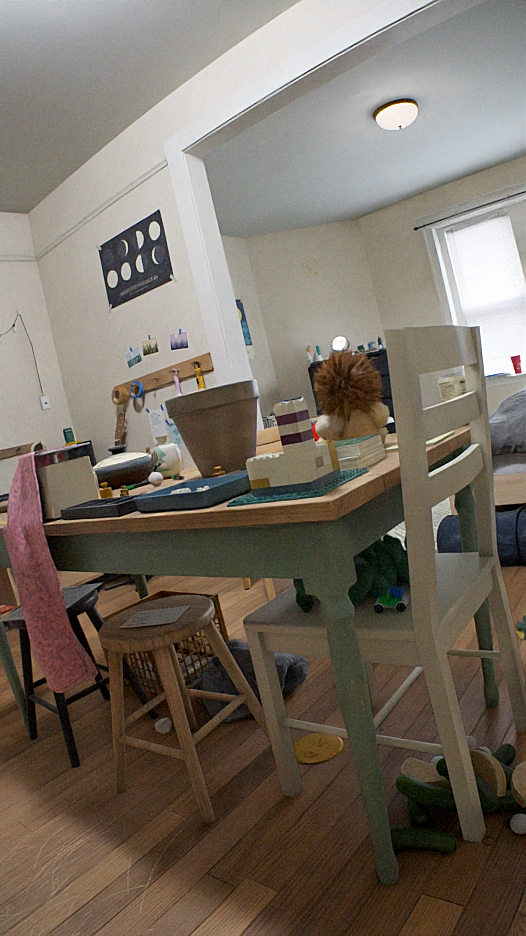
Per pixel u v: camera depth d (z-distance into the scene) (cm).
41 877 106.4
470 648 170.6
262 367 572.8
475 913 78.0
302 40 222.2
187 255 293.9
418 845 94.1
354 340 593.4
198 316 299.0
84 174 331.2
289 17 222.5
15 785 145.4
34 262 381.2
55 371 389.4
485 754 103.4
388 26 197.3
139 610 142.3
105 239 331.8
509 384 525.4
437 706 92.7
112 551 114.7
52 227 363.2
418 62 284.8
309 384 592.7
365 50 212.5
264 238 573.2
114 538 113.1
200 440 137.2
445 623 94.3
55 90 244.2
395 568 113.1
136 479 172.0
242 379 297.2
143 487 156.9
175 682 122.2
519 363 514.0
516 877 82.6
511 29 257.4
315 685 172.7
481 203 495.6
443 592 105.7
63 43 211.0
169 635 121.3
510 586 209.8
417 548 88.6
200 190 285.8
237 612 257.7
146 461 174.0
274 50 231.7
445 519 251.7
